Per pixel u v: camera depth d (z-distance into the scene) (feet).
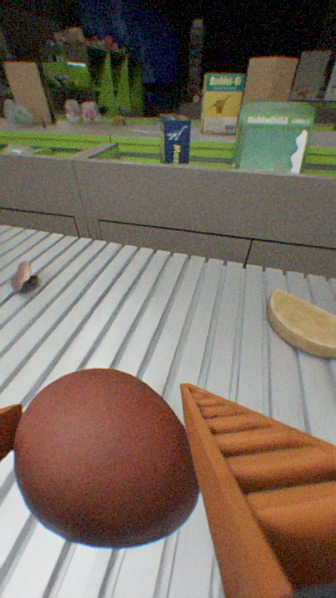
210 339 1.161
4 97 8.882
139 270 1.520
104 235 2.157
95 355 1.045
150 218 1.928
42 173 1.910
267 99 1.967
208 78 2.029
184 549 0.611
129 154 2.308
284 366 1.007
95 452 0.244
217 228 1.839
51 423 0.261
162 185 1.729
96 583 0.569
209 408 0.226
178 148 1.701
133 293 1.353
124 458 0.247
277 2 25.066
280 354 1.052
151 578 0.575
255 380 0.959
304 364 1.015
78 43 12.704
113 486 0.237
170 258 1.696
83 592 0.559
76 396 0.281
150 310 1.253
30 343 1.092
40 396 0.302
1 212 2.284
